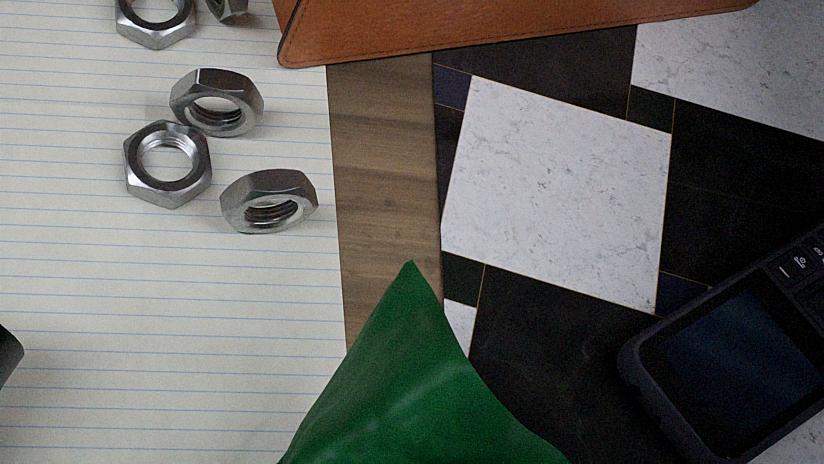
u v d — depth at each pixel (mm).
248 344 407
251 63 467
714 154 470
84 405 389
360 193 443
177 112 435
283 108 458
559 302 428
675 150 469
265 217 426
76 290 409
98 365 396
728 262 446
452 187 448
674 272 441
